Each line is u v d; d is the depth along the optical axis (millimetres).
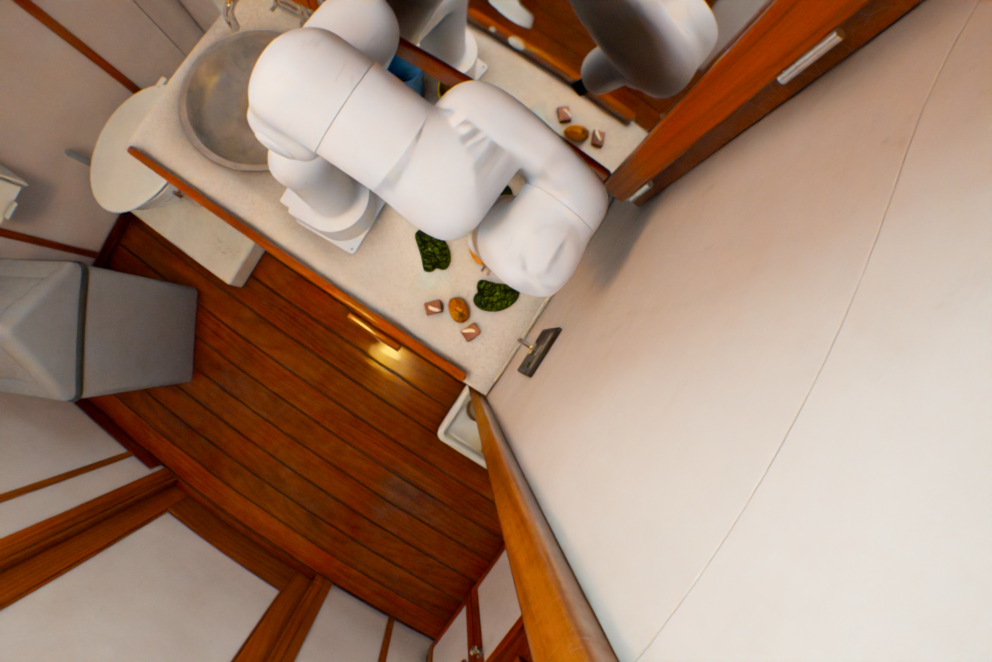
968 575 57
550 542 214
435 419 1656
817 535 92
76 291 936
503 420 542
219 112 827
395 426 1645
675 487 160
